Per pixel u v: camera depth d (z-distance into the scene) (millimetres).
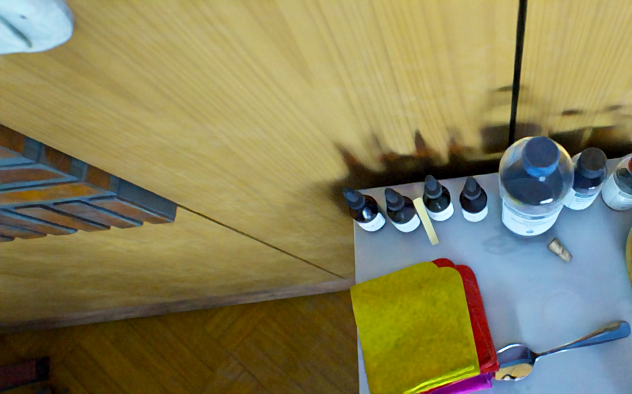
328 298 1343
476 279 547
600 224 570
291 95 403
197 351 1292
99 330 1308
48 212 521
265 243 850
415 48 365
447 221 570
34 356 1284
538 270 551
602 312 536
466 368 484
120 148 451
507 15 342
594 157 476
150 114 402
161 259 850
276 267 1039
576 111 505
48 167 430
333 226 795
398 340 505
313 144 496
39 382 1262
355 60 369
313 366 1283
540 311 536
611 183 527
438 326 510
